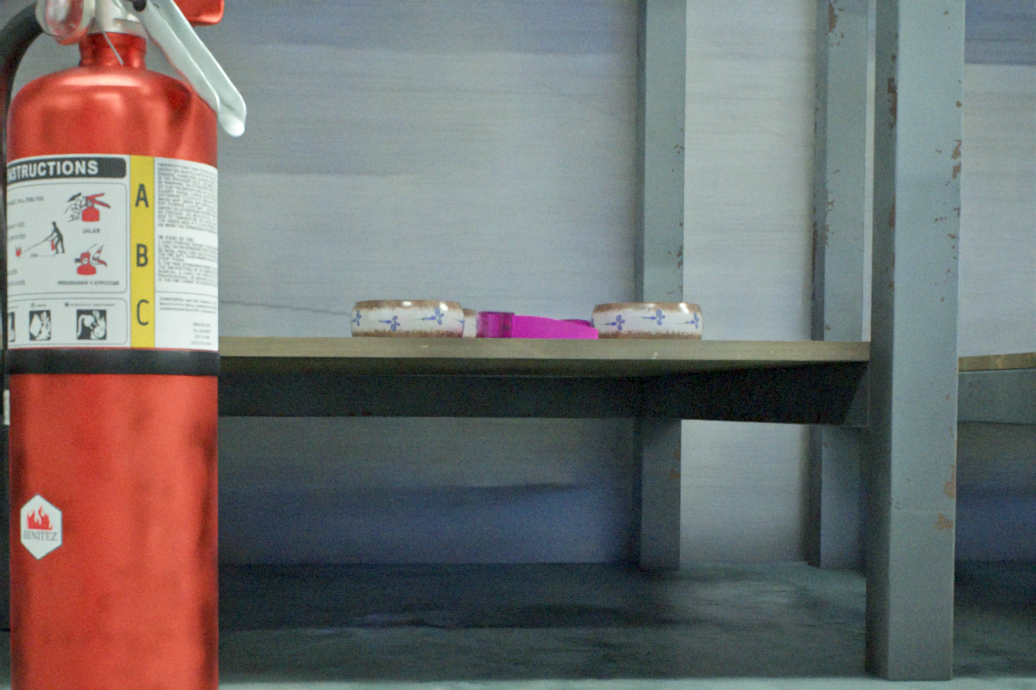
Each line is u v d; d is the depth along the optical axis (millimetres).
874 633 1021
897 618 999
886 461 1001
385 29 1696
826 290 1671
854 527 1685
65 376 803
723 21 1728
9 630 1210
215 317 847
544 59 1713
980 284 1768
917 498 997
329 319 1705
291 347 998
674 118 1648
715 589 1499
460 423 1723
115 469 804
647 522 1665
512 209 1717
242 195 1690
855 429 1680
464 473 1726
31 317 810
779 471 1757
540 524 1736
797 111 1740
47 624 813
